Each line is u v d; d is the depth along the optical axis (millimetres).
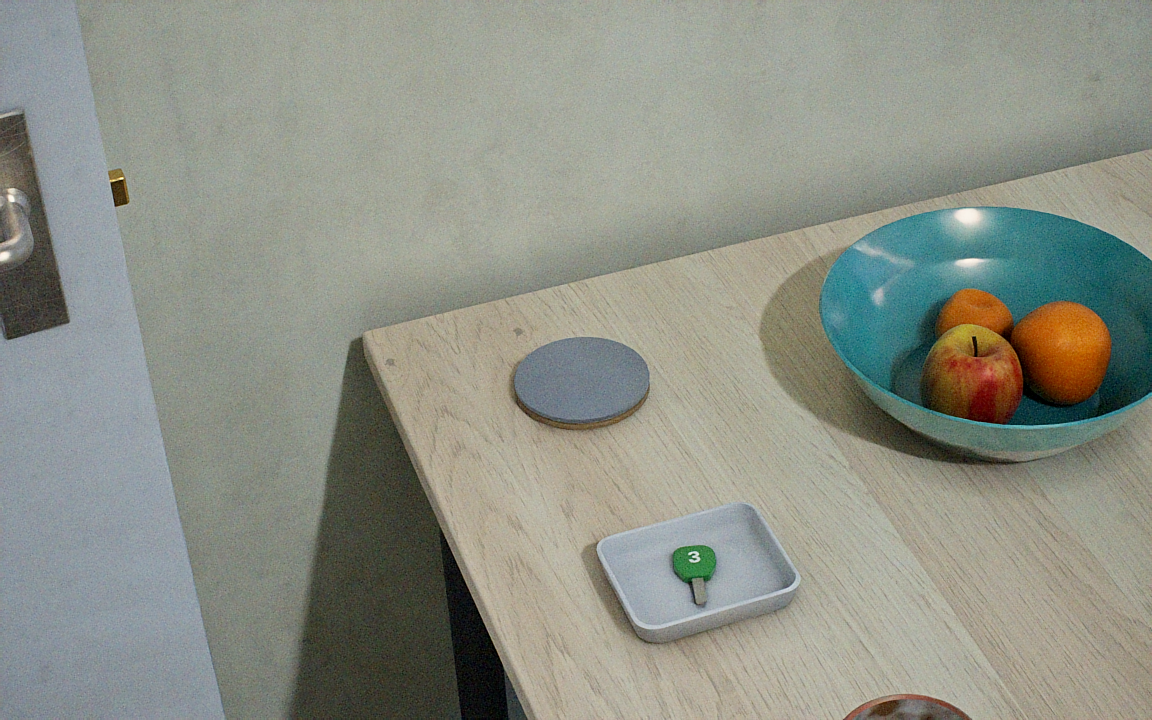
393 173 1461
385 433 1596
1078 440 1284
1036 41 1584
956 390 1320
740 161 1557
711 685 1197
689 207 1567
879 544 1287
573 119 1486
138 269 1436
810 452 1364
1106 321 1414
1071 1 1572
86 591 1324
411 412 1422
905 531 1296
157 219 1418
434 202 1487
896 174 1615
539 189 1511
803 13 1497
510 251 1535
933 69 1567
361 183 1457
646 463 1364
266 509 1600
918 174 1623
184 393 1511
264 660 1693
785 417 1396
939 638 1216
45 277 1174
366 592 1686
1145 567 1254
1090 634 1210
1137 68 1635
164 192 1407
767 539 1272
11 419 1226
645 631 1212
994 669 1192
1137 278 1400
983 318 1393
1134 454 1343
